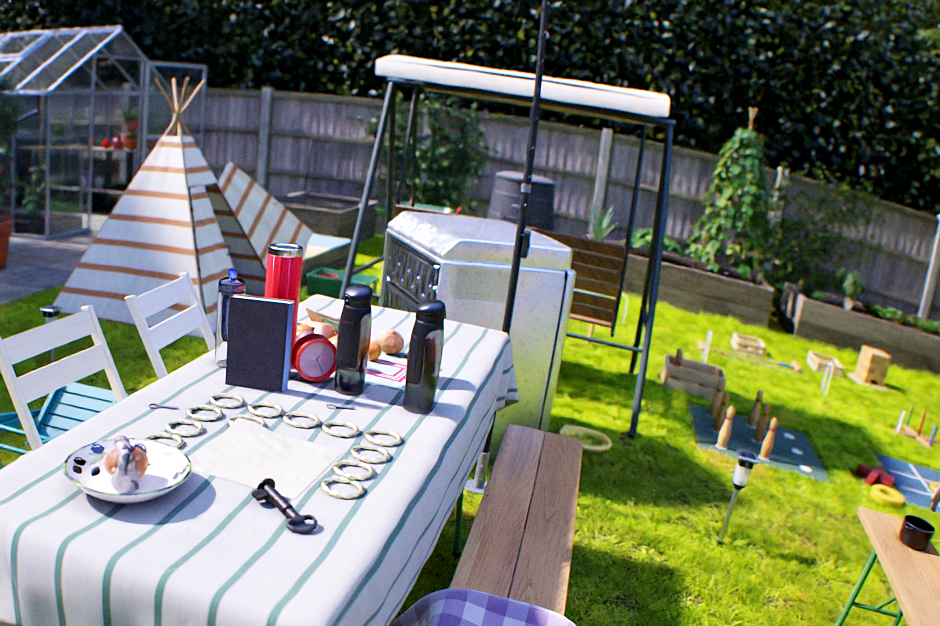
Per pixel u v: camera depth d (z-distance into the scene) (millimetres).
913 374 5969
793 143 7442
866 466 3680
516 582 1789
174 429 1682
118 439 1361
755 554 2880
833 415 4606
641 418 4132
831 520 3195
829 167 6998
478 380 2113
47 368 2206
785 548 2905
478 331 2581
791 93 6949
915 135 6717
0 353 2071
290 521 1345
